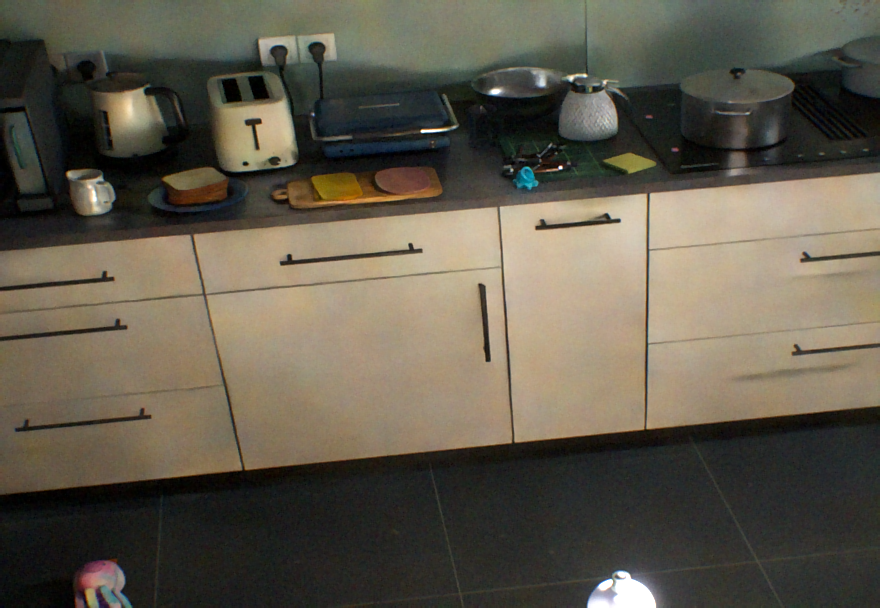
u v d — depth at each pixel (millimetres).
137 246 2924
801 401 3396
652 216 3024
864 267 3172
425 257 3022
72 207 2989
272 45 3293
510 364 3226
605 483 3357
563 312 3153
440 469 3443
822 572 3029
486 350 3140
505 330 3189
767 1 3378
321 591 3058
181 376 3140
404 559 3141
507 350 3218
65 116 3327
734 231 3072
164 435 3237
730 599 2967
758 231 3079
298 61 3324
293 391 3202
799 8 3399
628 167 3000
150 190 3050
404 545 3186
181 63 3305
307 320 3087
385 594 3038
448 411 3290
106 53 3269
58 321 3015
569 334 3193
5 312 2993
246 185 3007
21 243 2867
